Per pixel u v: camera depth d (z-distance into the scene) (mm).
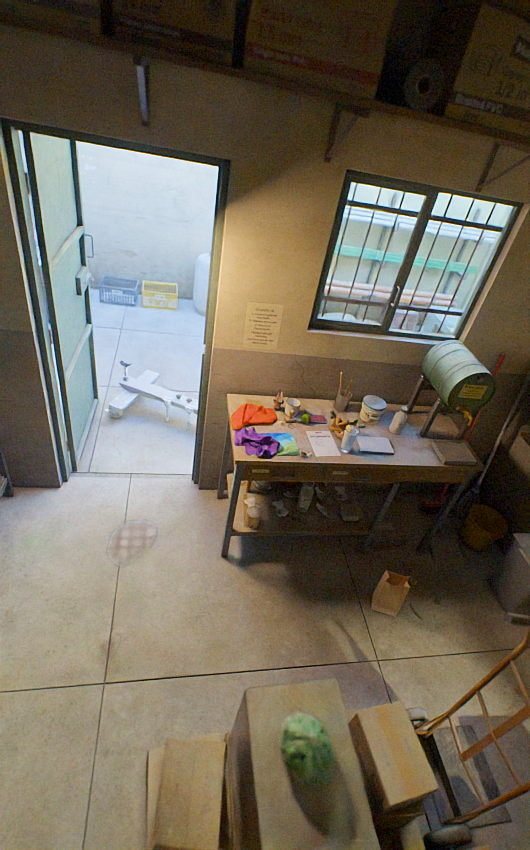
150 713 2086
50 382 2528
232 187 1984
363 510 3022
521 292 2557
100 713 2056
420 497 3572
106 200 4732
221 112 1803
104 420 3577
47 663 2166
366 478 2475
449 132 1975
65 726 1987
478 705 2396
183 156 1927
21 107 1698
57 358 2543
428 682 2441
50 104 1706
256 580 2725
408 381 2852
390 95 1648
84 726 2000
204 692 2196
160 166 4608
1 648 2179
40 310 2259
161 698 2142
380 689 2364
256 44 1403
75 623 2334
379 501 3451
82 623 2340
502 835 1978
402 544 3155
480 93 1571
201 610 2515
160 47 1373
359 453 2466
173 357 4483
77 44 1610
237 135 1862
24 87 1663
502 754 1685
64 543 2676
